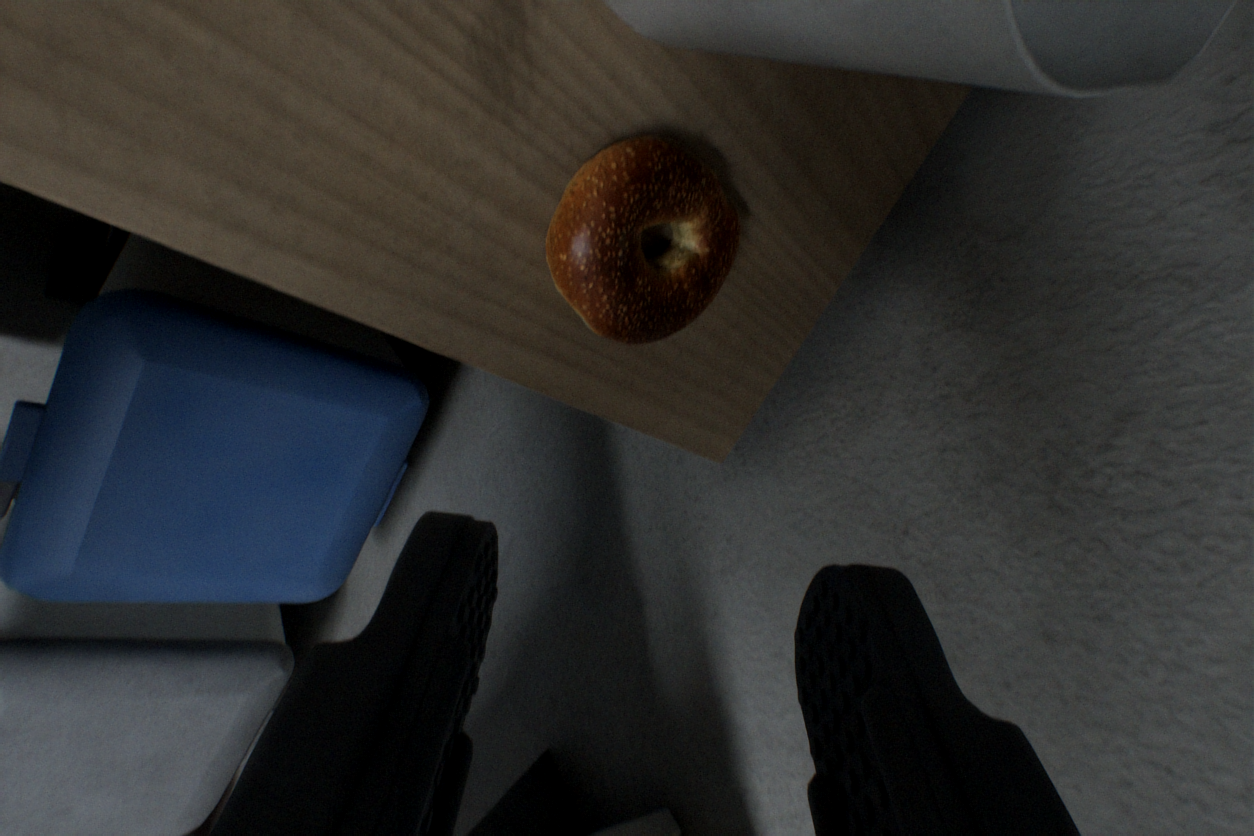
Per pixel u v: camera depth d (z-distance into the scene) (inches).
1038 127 13.94
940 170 15.36
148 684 24.39
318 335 23.98
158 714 25.19
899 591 3.14
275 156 7.28
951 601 12.42
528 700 20.44
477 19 7.75
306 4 6.75
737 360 14.24
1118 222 12.26
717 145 10.84
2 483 34.51
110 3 5.93
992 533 12.25
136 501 20.56
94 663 23.01
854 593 3.14
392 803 2.01
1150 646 10.15
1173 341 11.10
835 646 3.29
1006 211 13.90
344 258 8.29
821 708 3.33
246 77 6.77
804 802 13.30
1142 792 9.73
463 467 28.03
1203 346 10.78
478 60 8.00
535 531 22.84
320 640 33.67
